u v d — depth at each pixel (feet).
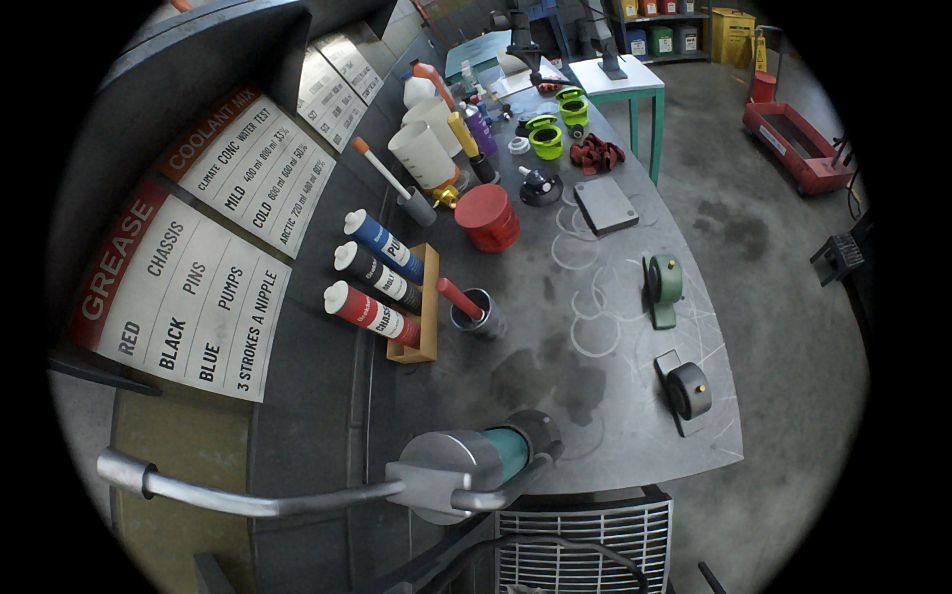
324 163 1.683
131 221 0.509
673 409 0.972
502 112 2.690
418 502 0.403
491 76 3.380
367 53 2.423
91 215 0.265
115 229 0.440
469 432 0.624
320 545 0.965
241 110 1.005
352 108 2.051
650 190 1.479
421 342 1.652
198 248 0.831
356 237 1.510
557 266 1.627
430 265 1.974
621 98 2.078
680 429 0.909
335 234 1.745
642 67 1.939
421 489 0.413
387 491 0.386
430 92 2.490
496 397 1.483
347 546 1.116
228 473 0.732
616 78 2.016
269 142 1.226
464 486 0.385
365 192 2.133
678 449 0.895
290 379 1.215
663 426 0.985
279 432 1.057
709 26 3.200
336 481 1.259
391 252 1.700
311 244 1.531
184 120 0.622
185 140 0.711
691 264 1.189
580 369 1.322
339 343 1.606
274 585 0.611
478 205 1.711
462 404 1.561
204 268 0.856
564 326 1.460
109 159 0.244
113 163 0.274
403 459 0.554
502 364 1.549
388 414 1.697
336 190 1.804
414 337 1.720
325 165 1.691
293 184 1.409
